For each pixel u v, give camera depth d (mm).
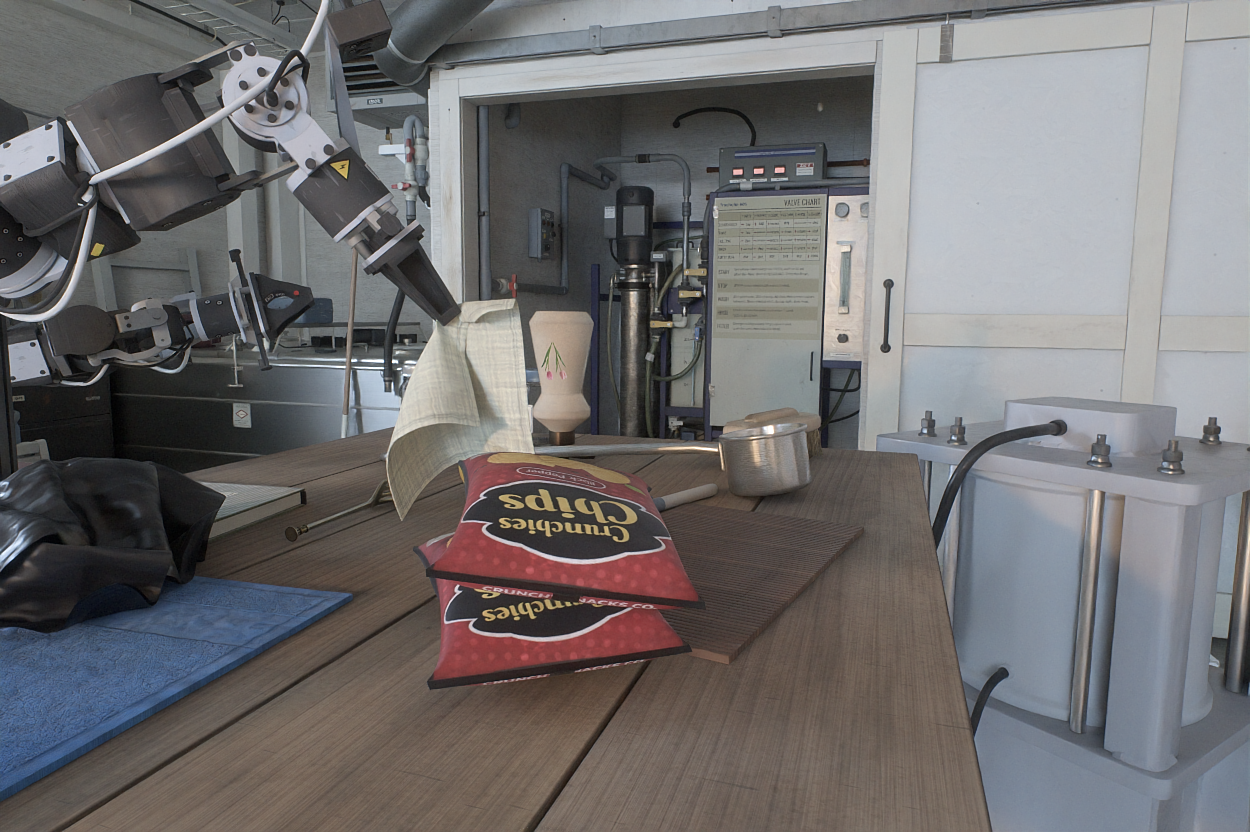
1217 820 1205
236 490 712
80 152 552
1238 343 2492
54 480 474
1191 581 974
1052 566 1091
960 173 2700
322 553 583
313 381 3825
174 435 4129
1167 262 2545
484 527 357
